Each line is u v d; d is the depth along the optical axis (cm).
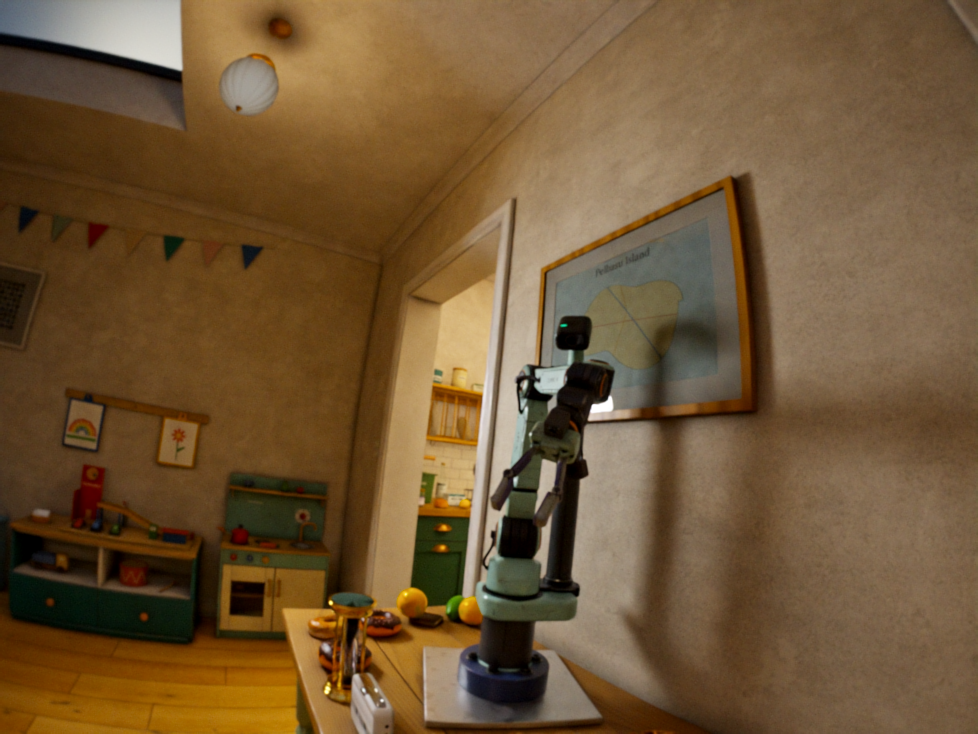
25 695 87.9
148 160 196.8
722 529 65.2
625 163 104.4
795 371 60.0
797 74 63.2
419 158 199.9
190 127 173.8
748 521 61.5
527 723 56.6
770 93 68.6
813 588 49.6
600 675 77.8
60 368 193.4
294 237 280.4
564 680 71.8
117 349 213.8
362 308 301.5
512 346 135.3
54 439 186.6
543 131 145.5
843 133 55.5
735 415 68.0
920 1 40.2
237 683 155.4
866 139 51.9
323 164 207.0
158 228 233.2
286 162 205.2
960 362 38.6
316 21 122.2
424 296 239.6
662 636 68.9
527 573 72.0
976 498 34.0
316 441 272.3
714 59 81.7
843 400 52.5
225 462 240.3
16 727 71.4
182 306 237.9
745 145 73.3
